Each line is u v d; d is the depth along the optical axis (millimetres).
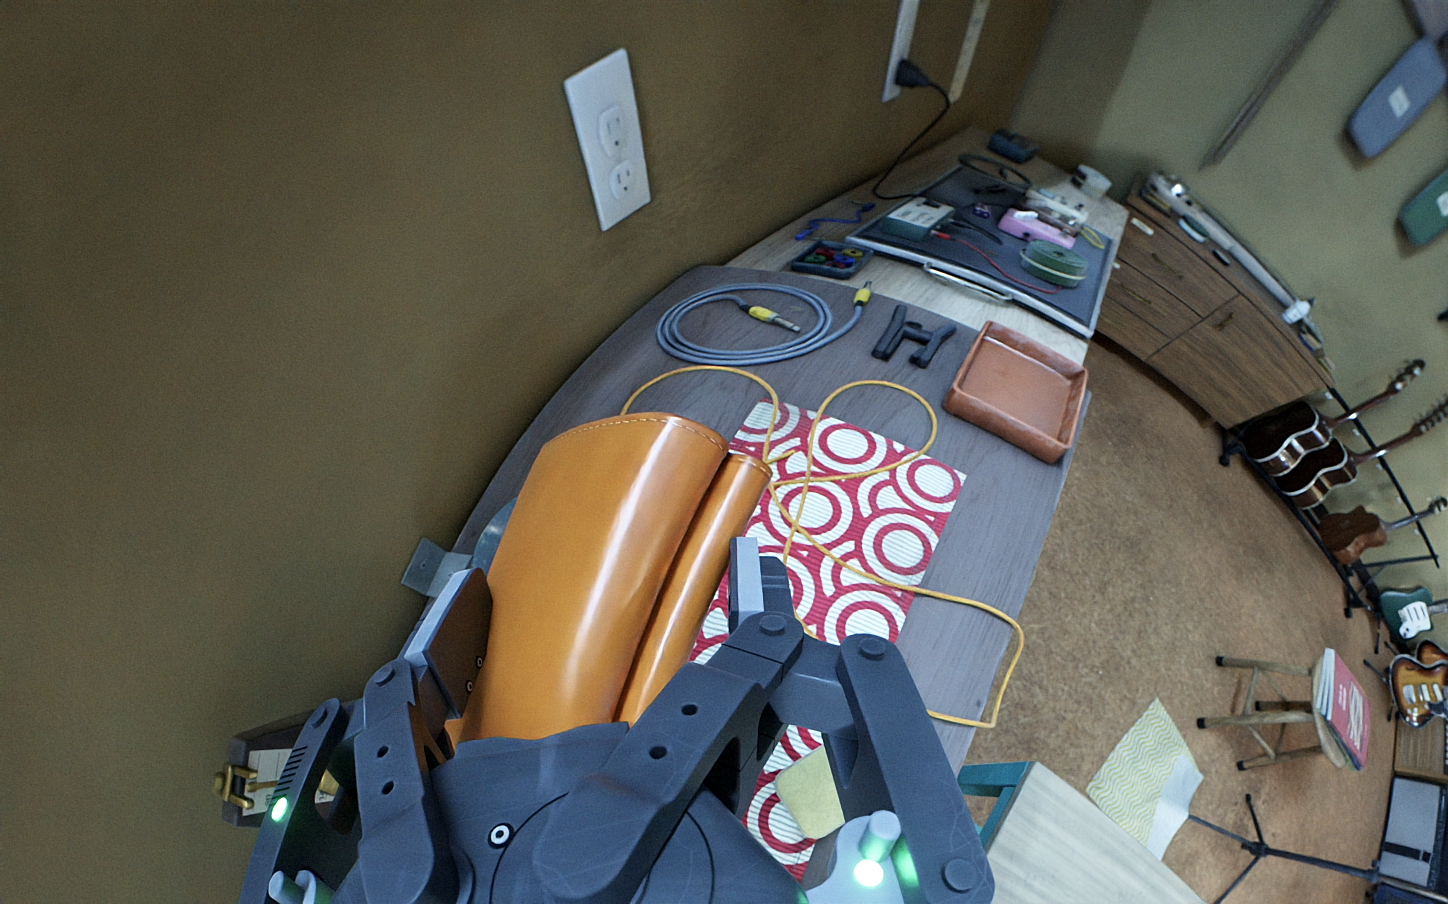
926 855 70
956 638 348
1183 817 1293
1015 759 1223
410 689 66
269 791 124
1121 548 1124
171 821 75
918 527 319
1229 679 1279
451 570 262
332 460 81
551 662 93
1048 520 333
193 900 106
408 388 91
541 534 87
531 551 89
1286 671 996
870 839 72
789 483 294
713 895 63
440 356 89
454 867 55
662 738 64
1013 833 493
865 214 185
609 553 85
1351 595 1306
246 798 102
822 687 89
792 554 312
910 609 337
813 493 301
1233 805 1386
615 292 161
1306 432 610
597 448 77
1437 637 1025
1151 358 773
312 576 131
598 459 77
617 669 100
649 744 64
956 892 69
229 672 94
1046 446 294
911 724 80
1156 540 1130
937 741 80
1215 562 1173
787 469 292
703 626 315
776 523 303
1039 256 184
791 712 97
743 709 72
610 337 216
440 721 84
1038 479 322
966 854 72
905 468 304
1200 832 1381
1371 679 1430
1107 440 1021
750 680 73
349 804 74
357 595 187
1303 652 1313
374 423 90
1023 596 348
